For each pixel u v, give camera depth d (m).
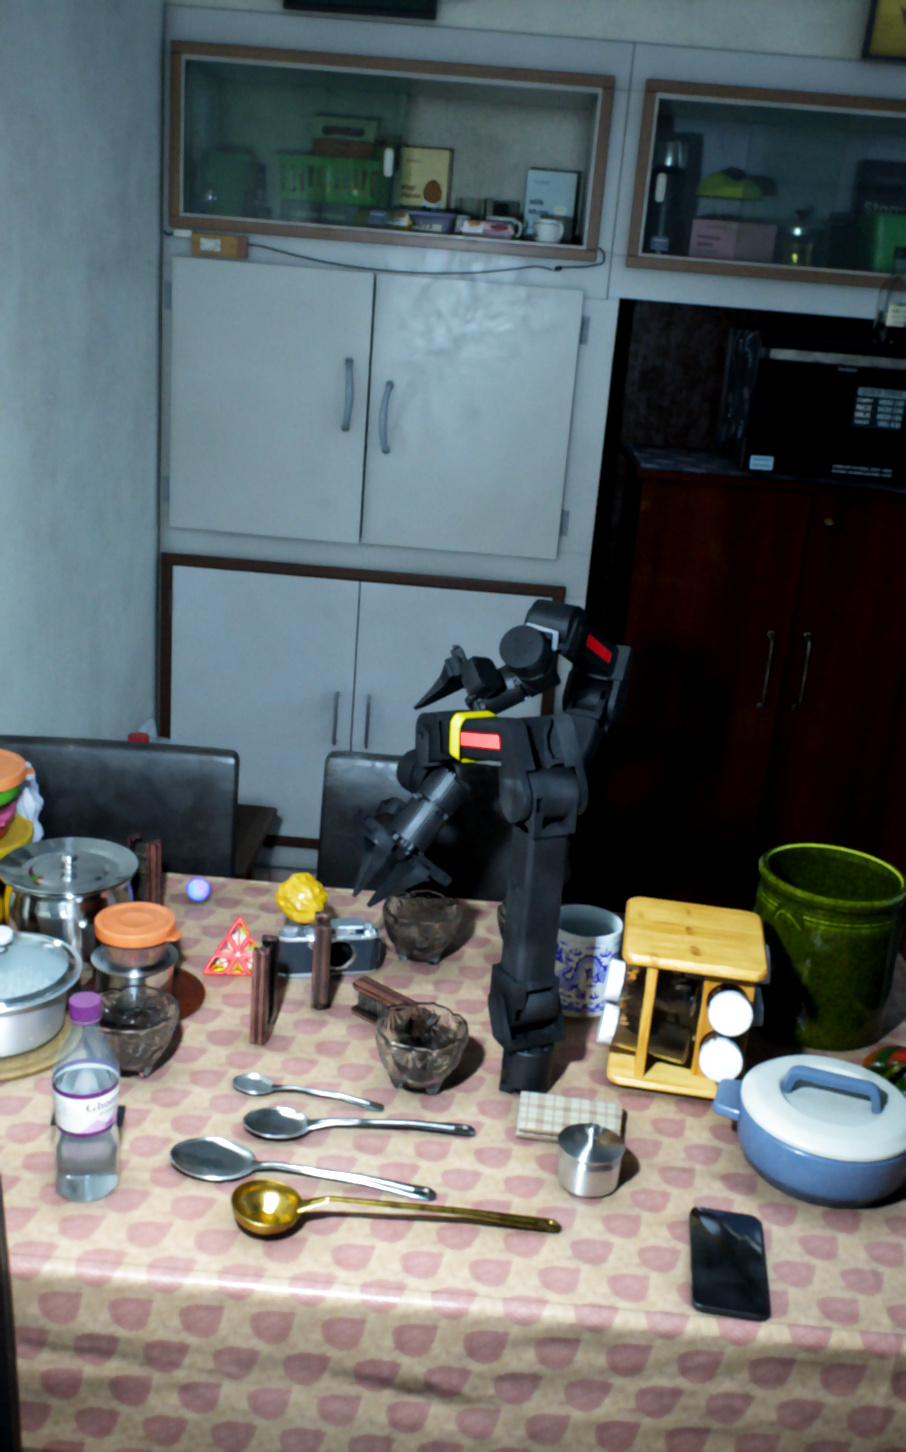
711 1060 1.624
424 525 3.426
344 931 1.870
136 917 1.764
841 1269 1.397
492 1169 1.507
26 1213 1.380
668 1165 1.540
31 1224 1.365
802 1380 1.315
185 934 1.967
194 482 3.411
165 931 1.733
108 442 2.960
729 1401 1.327
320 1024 1.764
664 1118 1.625
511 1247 1.389
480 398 3.322
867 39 3.037
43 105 2.385
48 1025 1.642
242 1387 1.344
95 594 2.963
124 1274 1.312
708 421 3.766
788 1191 1.496
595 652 2.025
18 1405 1.337
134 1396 1.354
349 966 1.888
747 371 3.198
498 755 1.609
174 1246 1.351
